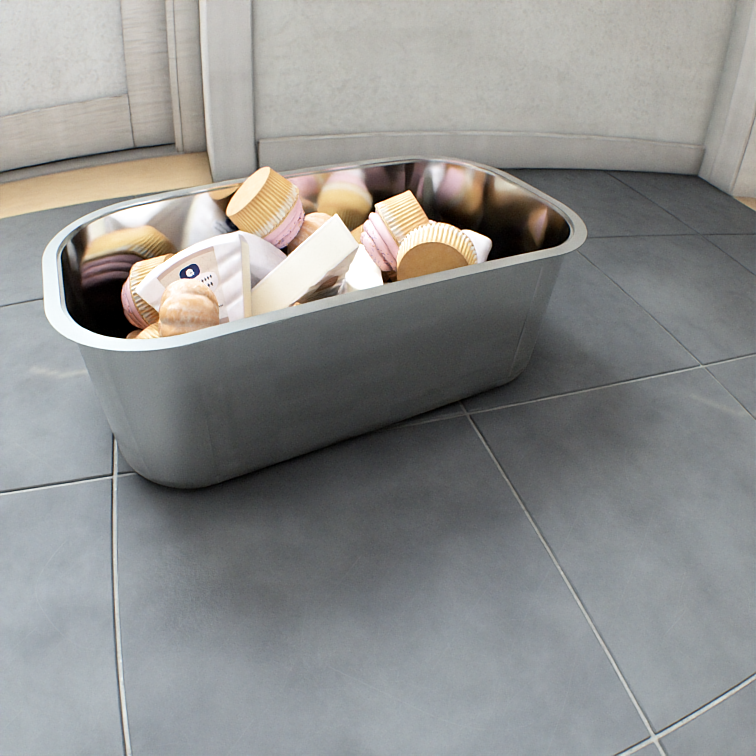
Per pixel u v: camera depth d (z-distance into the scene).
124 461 0.434
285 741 0.283
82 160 0.985
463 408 0.503
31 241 0.728
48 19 0.810
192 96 0.944
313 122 0.868
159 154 0.996
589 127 1.007
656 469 0.451
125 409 0.348
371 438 0.468
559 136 0.992
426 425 0.482
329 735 0.287
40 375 0.508
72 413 0.471
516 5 0.817
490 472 0.444
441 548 0.389
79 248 0.417
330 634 0.336
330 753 0.279
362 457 0.451
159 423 0.352
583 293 0.669
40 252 0.701
